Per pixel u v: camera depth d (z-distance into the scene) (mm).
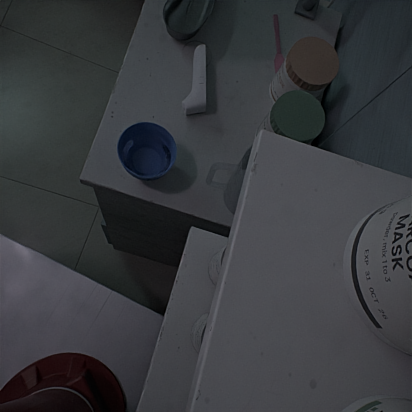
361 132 633
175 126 759
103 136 726
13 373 647
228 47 825
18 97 1601
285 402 226
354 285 236
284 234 251
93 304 692
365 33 764
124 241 1270
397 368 243
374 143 579
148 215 835
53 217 1509
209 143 764
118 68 1716
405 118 523
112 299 699
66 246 1491
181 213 729
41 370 645
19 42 1659
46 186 1533
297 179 263
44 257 696
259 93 813
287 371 231
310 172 266
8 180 1514
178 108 770
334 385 234
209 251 587
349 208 265
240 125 787
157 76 778
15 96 1600
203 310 564
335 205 263
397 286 201
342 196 266
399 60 594
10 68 1625
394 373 242
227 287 236
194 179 739
